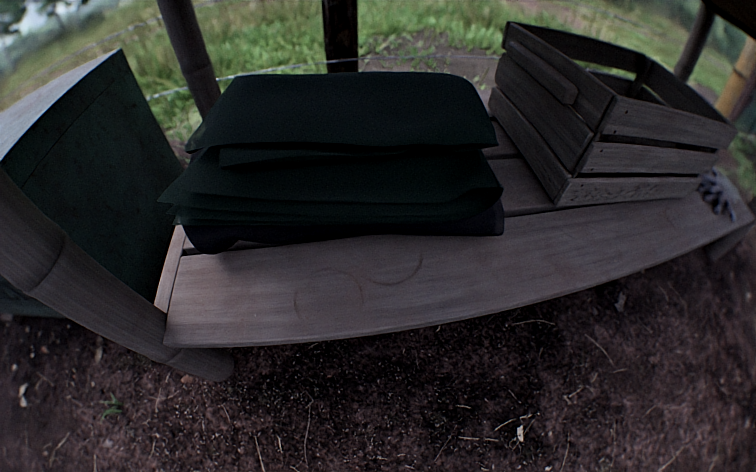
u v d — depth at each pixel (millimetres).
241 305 319
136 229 493
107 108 409
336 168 310
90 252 362
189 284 338
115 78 422
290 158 281
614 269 317
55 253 159
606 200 370
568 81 294
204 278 343
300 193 282
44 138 270
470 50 1457
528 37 364
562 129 337
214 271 349
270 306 318
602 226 364
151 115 558
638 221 365
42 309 436
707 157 287
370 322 303
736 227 333
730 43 6876
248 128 319
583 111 289
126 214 466
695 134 253
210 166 303
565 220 375
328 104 360
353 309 313
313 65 1251
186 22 403
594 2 5432
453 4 2166
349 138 297
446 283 327
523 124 433
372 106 356
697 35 403
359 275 339
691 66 477
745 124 940
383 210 280
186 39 424
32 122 248
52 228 163
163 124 1049
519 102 433
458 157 321
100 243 388
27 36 27086
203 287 335
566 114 323
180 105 1150
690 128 246
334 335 297
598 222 369
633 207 384
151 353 288
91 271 200
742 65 469
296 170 306
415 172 308
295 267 350
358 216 285
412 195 284
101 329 217
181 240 409
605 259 328
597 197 363
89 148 368
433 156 327
